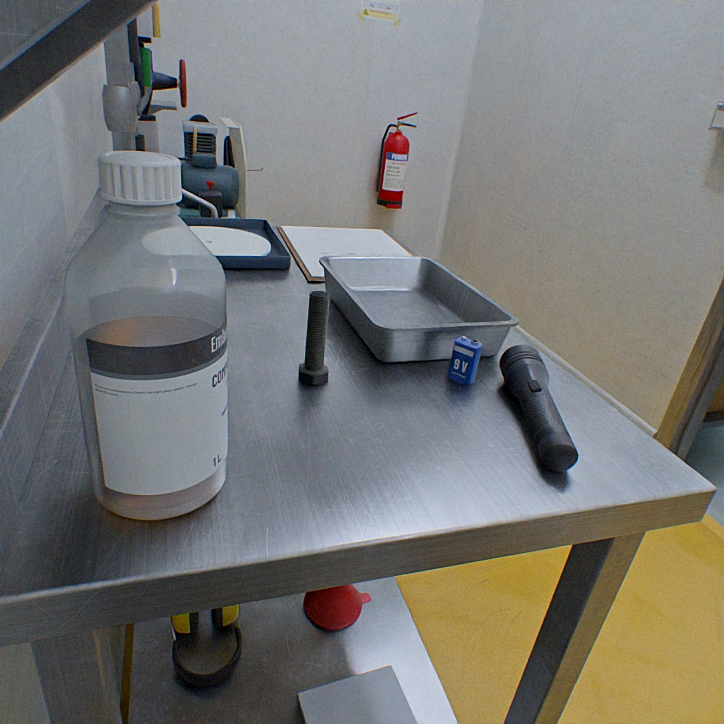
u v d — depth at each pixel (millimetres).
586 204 2256
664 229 1901
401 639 1016
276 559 350
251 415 488
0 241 580
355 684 908
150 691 885
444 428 503
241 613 1029
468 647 1305
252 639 985
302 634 1004
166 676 909
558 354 2463
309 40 2779
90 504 372
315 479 420
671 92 1852
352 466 439
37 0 249
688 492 456
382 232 1123
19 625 313
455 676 1236
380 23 2838
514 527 406
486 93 2931
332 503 398
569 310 2381
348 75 2908
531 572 1534
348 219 3276
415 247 3492
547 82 2456
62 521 356
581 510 423
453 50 3006
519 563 1559
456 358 577
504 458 470
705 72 1732
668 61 1858
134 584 324
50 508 365
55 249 843
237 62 2731
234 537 359
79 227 740
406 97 3048
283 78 2824
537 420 485
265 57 2756
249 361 578
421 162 3246
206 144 2479
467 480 438
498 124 2836
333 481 420
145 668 918
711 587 1554
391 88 3003
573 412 554
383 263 802
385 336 583
